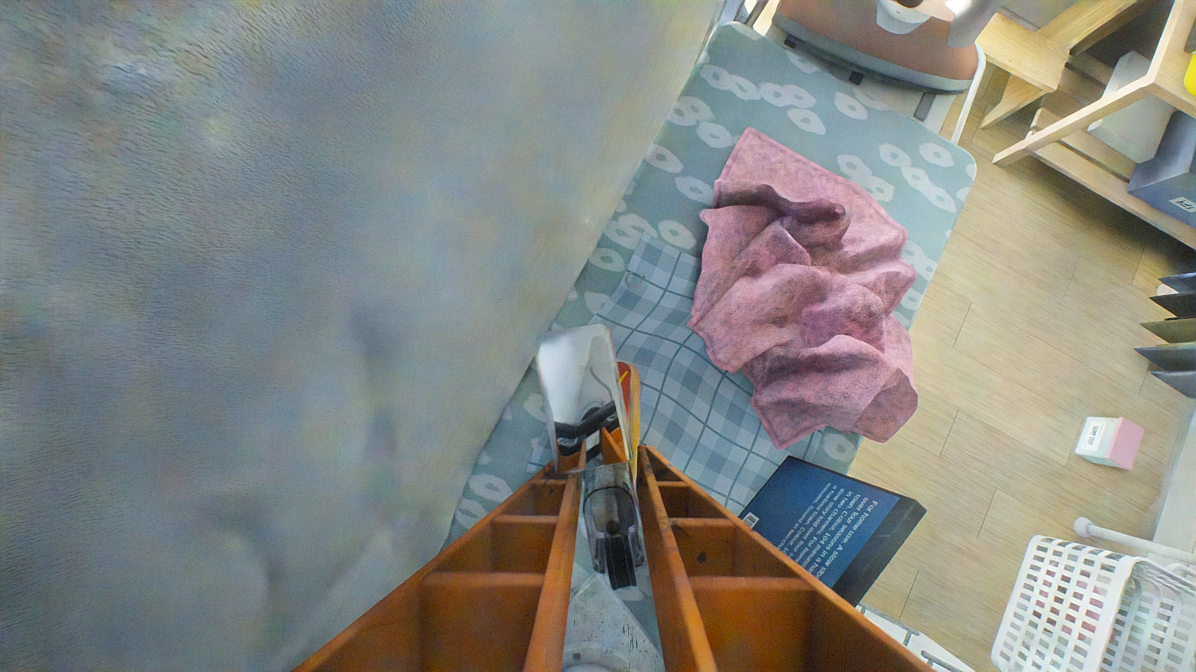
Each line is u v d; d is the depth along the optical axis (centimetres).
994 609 136.4
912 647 98.6
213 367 12.5
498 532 6.8
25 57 6.3
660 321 46.4
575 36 25.3
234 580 19.9
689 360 46.2
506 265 36.2
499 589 5.2
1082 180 141.3
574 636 41.2
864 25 48.4
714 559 6.8
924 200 50.6
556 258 57.1
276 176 11.3
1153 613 128.7
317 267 14.5
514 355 65.4
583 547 43.6
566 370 6.2
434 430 41.7
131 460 11.5
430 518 69.0
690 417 45.7
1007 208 150.9
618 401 6.2
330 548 30.4
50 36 6.4
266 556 21.7
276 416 16.6
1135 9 127.9
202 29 8.2
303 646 36.7
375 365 22.4
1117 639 132.7
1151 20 133.4
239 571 19.9
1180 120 136.4
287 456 18.8
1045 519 140.8
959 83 52.1
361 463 27.7
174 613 16.8
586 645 40.6
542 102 25.6
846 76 53.6
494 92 19.7
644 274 46.6
